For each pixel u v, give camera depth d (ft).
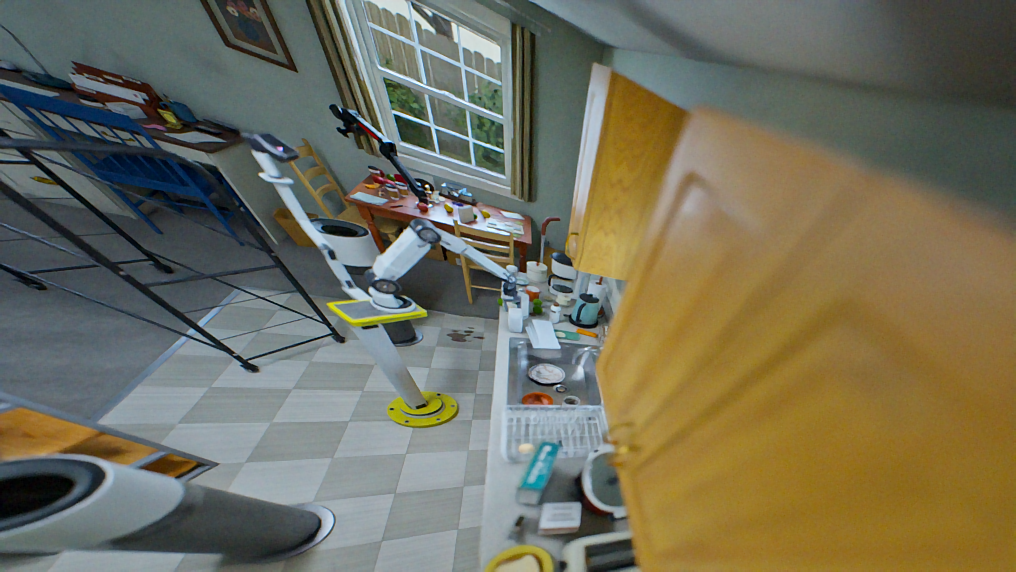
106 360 4.888
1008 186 1.148
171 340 5.431
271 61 6.079
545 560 2.898
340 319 7.020
